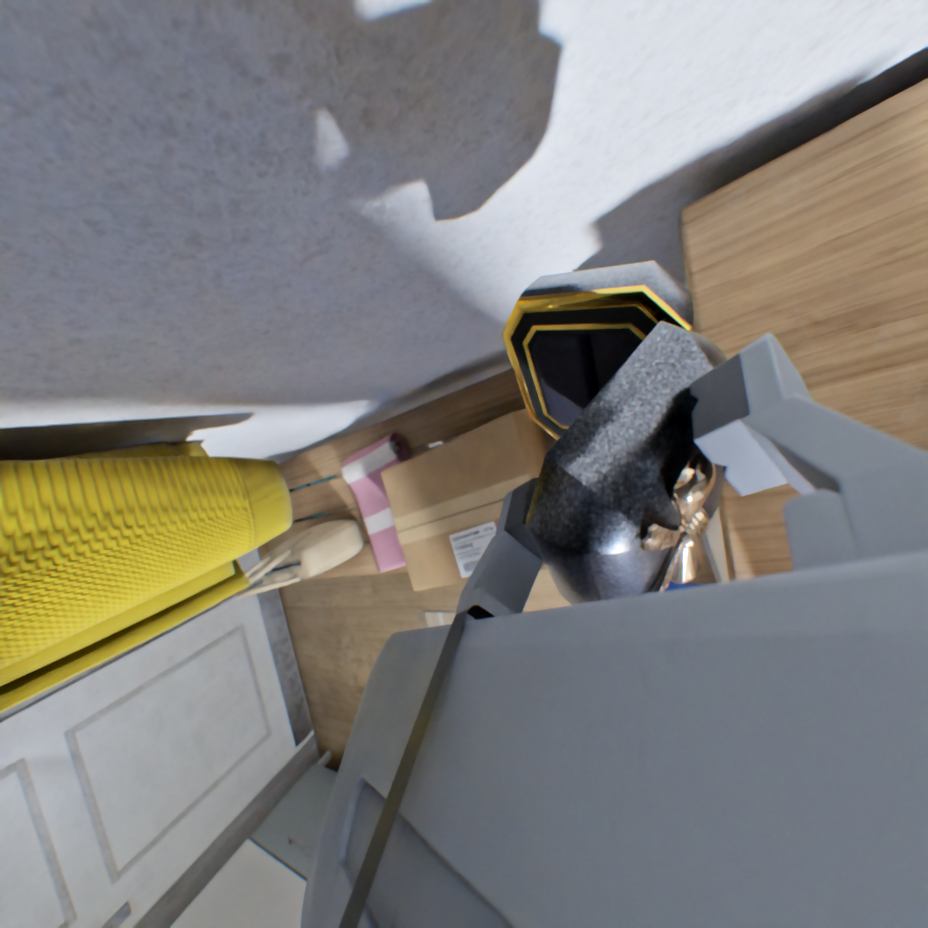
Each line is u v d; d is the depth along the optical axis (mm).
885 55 166
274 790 1935
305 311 233
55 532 260
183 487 334
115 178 110
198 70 90
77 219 120
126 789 1432
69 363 206
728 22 124
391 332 323
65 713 1321
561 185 186
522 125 140
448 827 64
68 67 82
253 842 1697
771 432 55
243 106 102
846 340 196
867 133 180
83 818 1325
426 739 82
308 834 1624
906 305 183
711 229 217
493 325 405
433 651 99
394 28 95
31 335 171
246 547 382
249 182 126
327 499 1004
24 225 116
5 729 1203
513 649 70
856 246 188
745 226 209
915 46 166
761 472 67
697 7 115
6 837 1177
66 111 90
